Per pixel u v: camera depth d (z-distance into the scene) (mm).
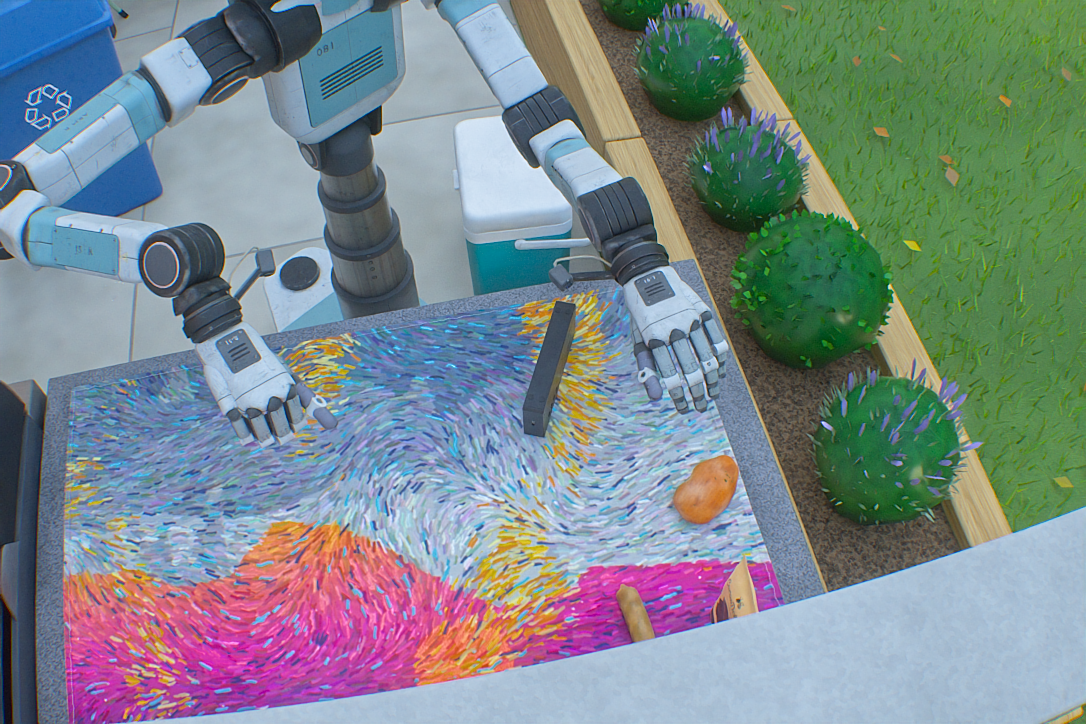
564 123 1231
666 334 940
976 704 434
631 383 1148
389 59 1330
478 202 2109
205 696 906
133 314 2357
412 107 2833
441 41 3047
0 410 1003
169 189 2641
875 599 474
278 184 2638
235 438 1101
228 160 2709
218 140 2768
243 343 870
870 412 1451
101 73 2166
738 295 1753
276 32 1107
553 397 1112
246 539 1021
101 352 2280
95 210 2498
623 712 441
